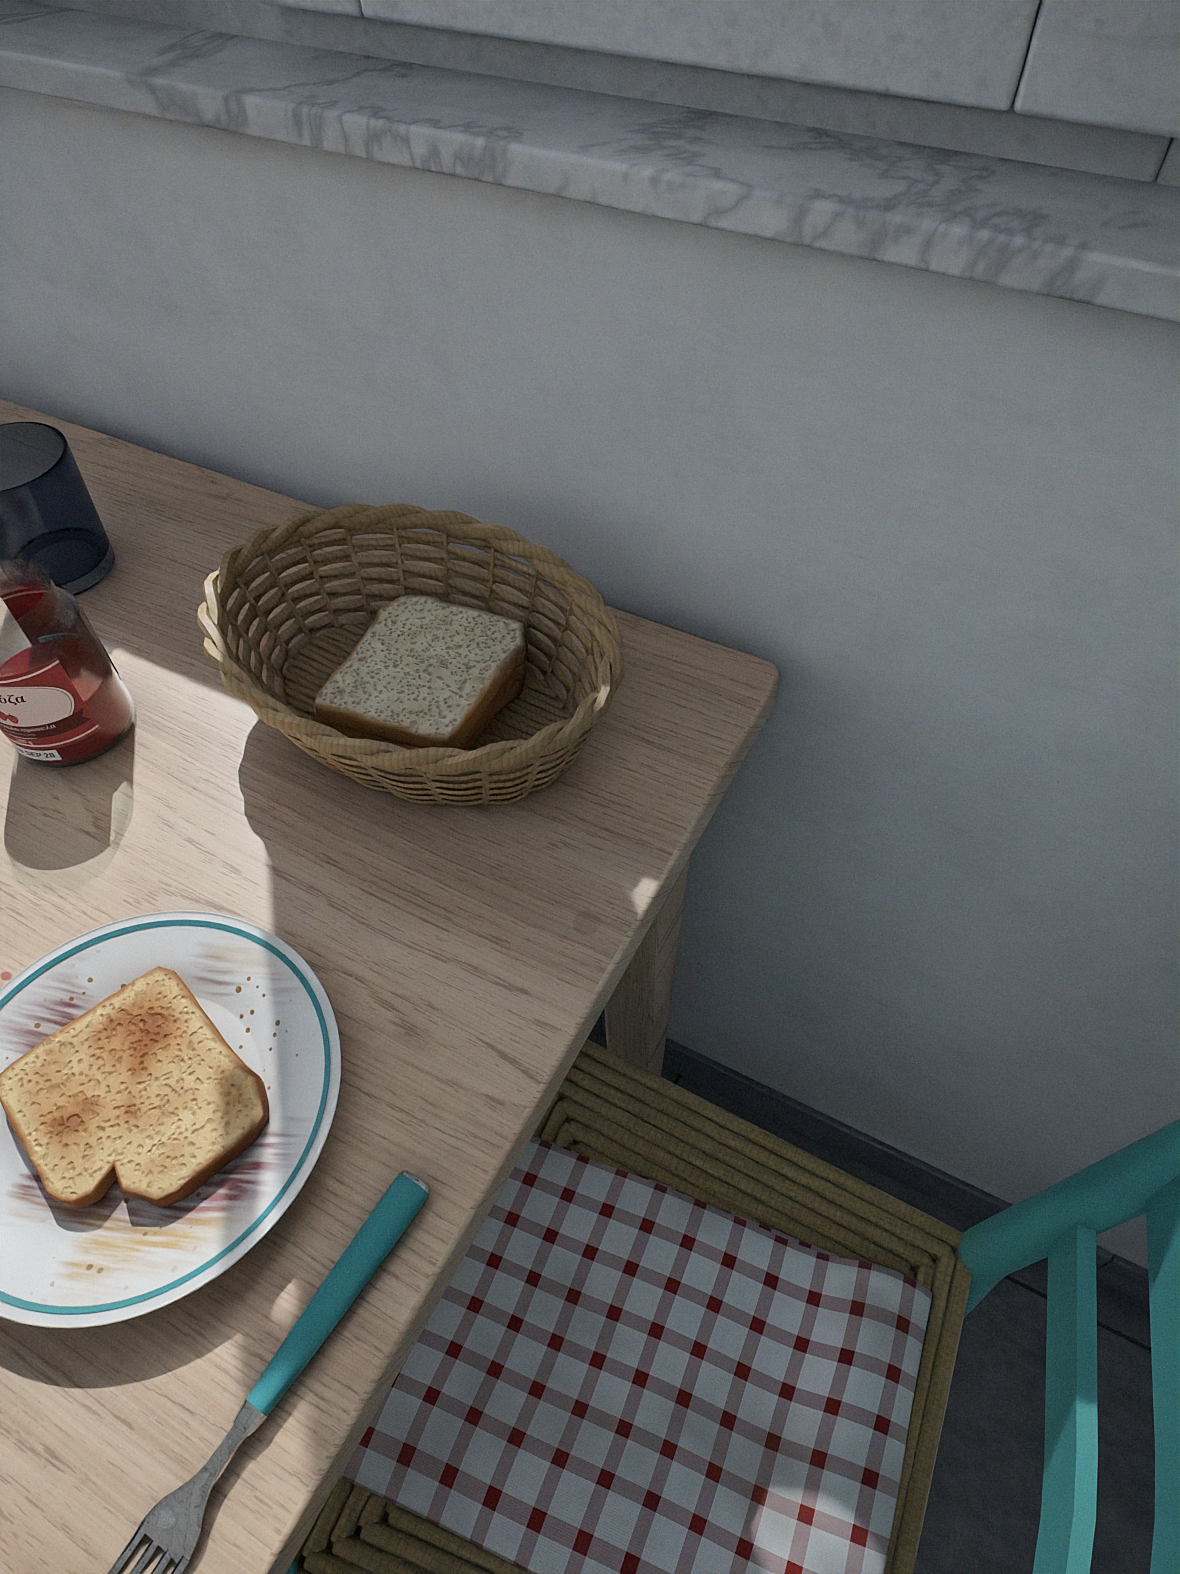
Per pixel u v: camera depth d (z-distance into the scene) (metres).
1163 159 0.421
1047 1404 0.544
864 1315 0.648
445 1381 0.651
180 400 0.770
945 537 0.535
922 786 0.680
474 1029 0.486
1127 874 0.646
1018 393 0.462
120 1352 0.405
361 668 0.580
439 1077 0.472
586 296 0.535
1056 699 0.575
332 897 0.535
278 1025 0.477
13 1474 0.380
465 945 0.515
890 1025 0.927
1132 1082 0.807
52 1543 0.367
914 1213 0.709
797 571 0.599
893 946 0.832
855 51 0.429
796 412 0.524
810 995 0.959
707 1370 0.652
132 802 0.579
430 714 0.551
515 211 0.519
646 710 0.611
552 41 0.486
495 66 0.526
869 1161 1.152
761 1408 0.637
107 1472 0.380
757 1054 1.111
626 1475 0.618
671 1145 0.745
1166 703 0.542
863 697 0.647
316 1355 0.402
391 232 0.566
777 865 0.830
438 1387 0.649
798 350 0.499
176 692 0.632
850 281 0.463
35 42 0.588
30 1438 0.387
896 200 0.423
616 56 0.494
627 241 0.502
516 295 0.556
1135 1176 0.504
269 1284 0.419
